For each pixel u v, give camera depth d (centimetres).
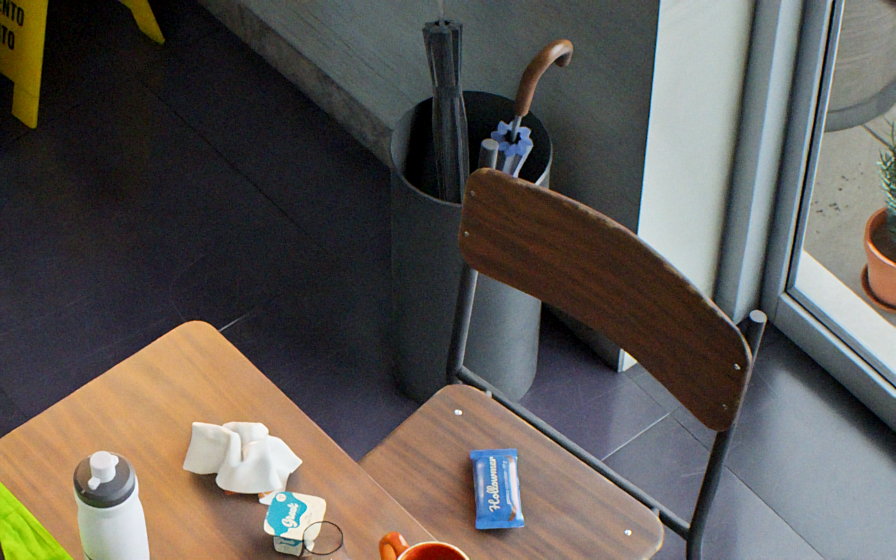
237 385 286.9
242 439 277.5
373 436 374.4
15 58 417.9
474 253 306.8
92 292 398.4
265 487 275.3
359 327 388.4
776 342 378.5
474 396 319.9
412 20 376.2
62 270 402.1
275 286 395.5
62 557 273.7
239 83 426.2
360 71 401.5
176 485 278.6
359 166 410.8
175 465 280.4
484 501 306.0
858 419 367.3
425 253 347.7
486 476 308.3
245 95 424.2
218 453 277.1
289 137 416.7
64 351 391.0
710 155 349.5
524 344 365.6
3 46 419.3
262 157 414.2
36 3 406.0
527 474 311.1
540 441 314.2
